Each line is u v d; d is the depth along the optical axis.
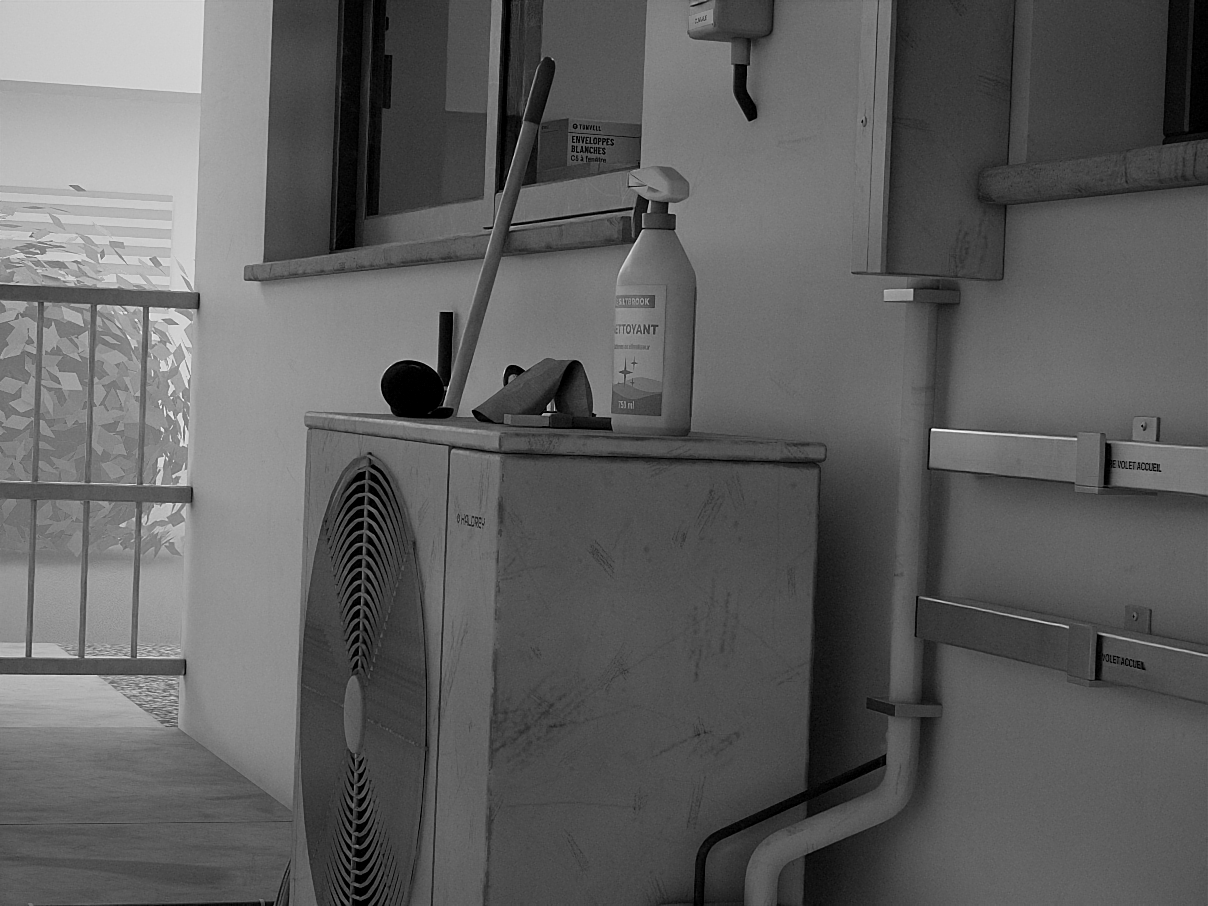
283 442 5.723
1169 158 2.326
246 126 6.183
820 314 3.104
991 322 2.706
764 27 3.256
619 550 2.759
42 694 7.479
